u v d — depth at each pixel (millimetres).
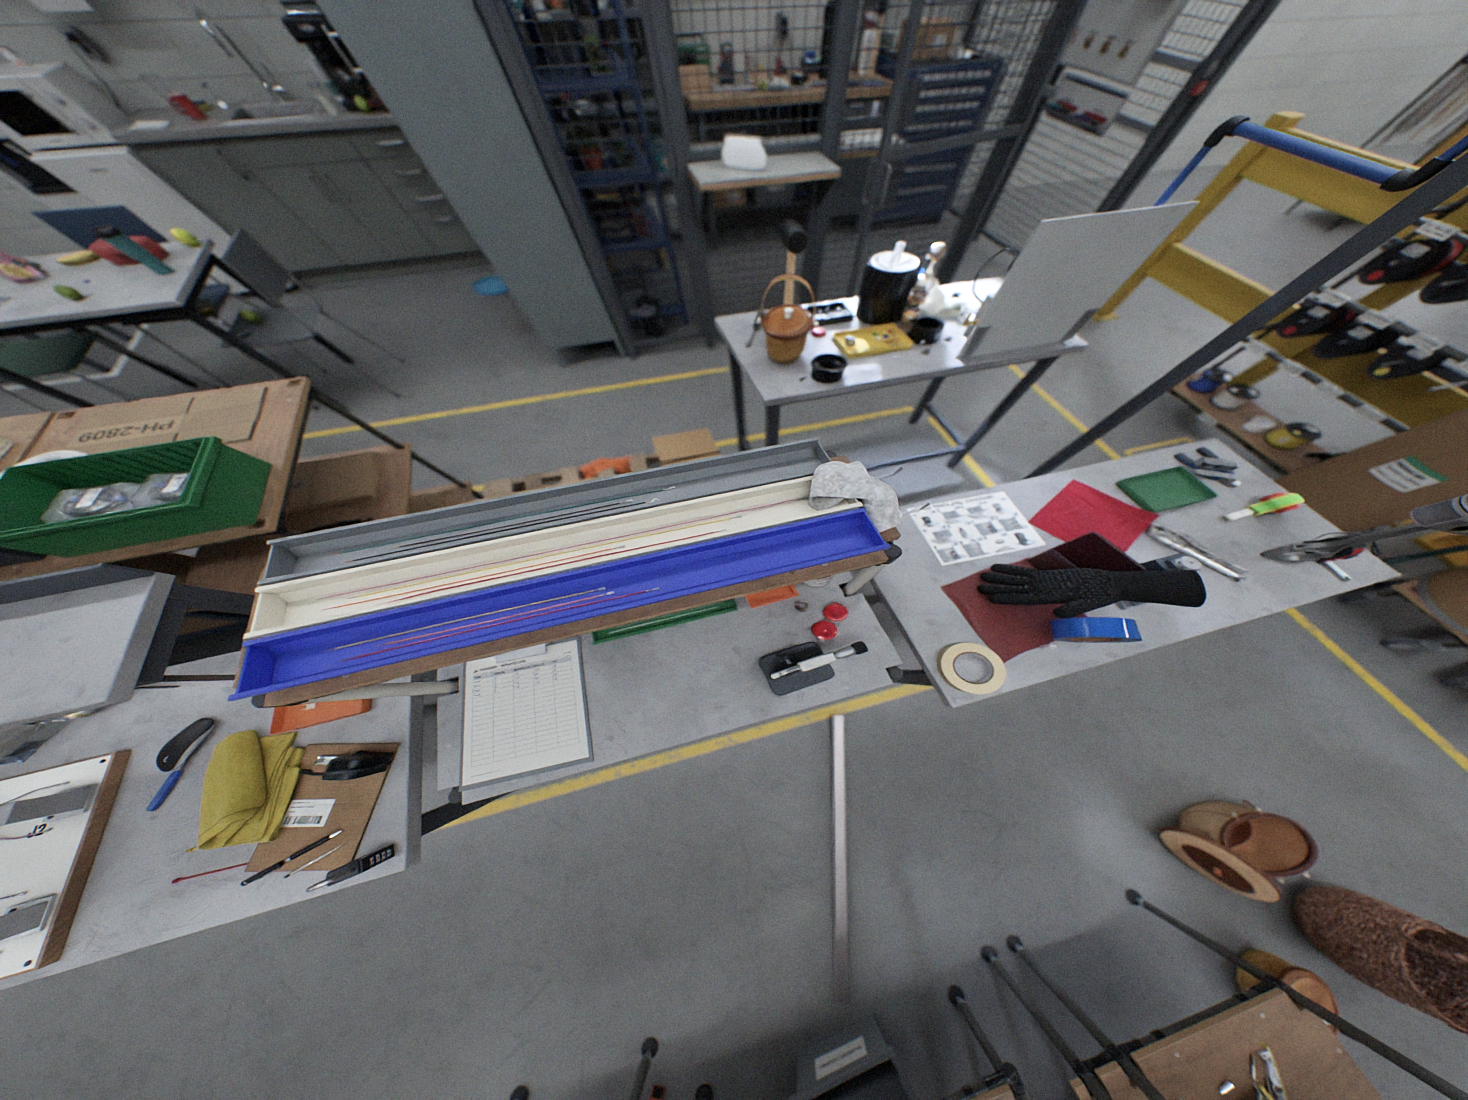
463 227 2735
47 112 1950
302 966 1117
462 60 1261
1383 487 1385
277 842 604
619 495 559
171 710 701
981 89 2629
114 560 865
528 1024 1063
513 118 1407
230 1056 1032
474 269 3033
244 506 889
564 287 1998
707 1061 1032
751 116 2833
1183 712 1465
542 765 633
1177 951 1141
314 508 1328
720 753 1390
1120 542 884
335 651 447
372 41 1187
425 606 442
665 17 1271
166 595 459
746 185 1624
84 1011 1071
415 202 2551
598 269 1942
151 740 677
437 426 2188
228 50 2002
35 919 541
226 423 1049
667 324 2684
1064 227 868
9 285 1587
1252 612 804
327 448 2101
